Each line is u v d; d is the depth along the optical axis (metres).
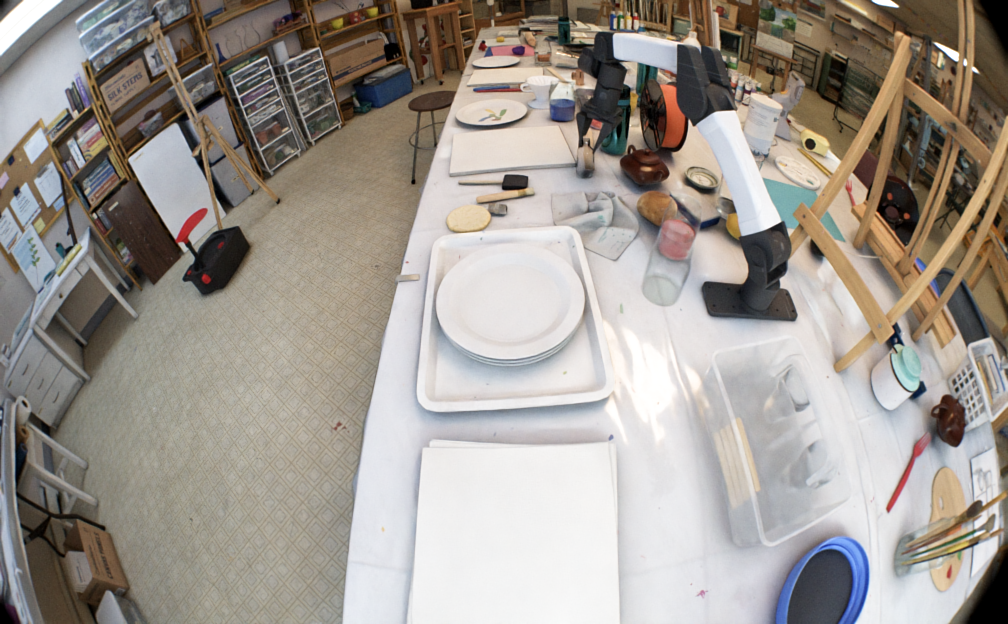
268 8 2.035
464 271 0.617
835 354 0.465
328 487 1.107
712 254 0.643
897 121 0.329
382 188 2.228
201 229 2.227
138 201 1.702
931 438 0.289
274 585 0.856
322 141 2.930
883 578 0.190
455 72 3.816
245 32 2.006
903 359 0.330
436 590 0.329
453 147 0.958
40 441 0.967
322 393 1.350
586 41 1.873
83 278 1.592
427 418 0.498
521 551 0.354
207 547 0.913
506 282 0.608
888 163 0.411
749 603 0.269
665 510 0.381
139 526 0.905
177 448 1.186
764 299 0.506
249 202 2.428
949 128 0.187
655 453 0.431
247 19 1.945
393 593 0.345
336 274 1.769
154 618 0.623
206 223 2.249
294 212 2.206
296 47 2.494
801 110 3.125
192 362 1.495
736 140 0.452
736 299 0.557
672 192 0.727
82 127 1.078
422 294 0.643
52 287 1.102
